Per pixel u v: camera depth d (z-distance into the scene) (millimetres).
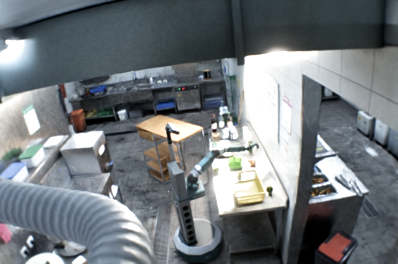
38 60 798
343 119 5476
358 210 2259
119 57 803
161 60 809
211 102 6993
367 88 921
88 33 767
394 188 3174
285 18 750
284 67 1950
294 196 2058
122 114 7156
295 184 2012
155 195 3971
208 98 7095
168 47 792
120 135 6298
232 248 2585
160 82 7100
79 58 801
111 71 822
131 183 4348
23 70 811
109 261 408
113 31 767
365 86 934
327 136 4891
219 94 7303
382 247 2384
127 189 4198
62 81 833
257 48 793
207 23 761
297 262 2387
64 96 6634
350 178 2389
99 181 3104
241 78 4102
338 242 2091
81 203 567
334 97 6503
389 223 2653
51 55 793
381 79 821
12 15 494
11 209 593
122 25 760
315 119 1705
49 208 571
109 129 6763
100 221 510
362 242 2517
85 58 802
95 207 554
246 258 2679
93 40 777
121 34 772
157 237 3152
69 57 798
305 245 2446
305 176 1909
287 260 2362
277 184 2449
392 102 776
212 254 2669
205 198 3760
